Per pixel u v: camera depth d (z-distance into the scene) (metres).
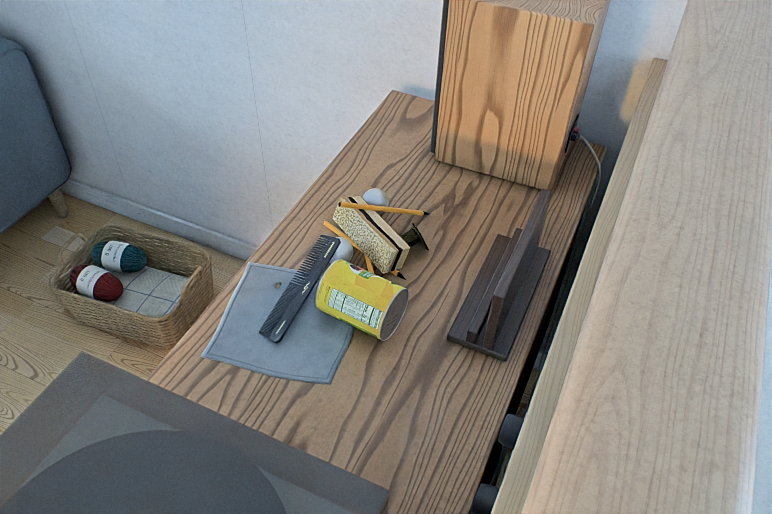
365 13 1.297
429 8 1.233
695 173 0.553
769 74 0.669
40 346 1.788
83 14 1.638
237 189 1.829
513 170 1.114
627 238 0.505
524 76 0.994
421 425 0.811
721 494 0.362
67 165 2.015
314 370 0.863
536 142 1.060
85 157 2.048
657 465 0.370
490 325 0.841
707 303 0.454
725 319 0.445
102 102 1.833
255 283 0.967
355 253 1.013
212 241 2.028
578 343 0.448
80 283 1.761
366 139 1.217
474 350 0.891
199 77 1.608
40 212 2.156
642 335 0.434
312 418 0.816
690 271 0.474
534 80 0.991
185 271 1.932
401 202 1.097
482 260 1.008
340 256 0.967
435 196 1.109
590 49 0.965
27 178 1.882
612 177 0.890
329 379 0.854
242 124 1.651
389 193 1.112
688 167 0.558
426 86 1.347
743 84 0.651
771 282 1.301
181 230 2.062
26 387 1.699
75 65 1.779
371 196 1.045
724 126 0.600
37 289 1.928
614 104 1.200
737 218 0.515
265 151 1.680
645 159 0.577
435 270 0.992
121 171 2.013
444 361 0.878
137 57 1.656
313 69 1.443
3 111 1.744
